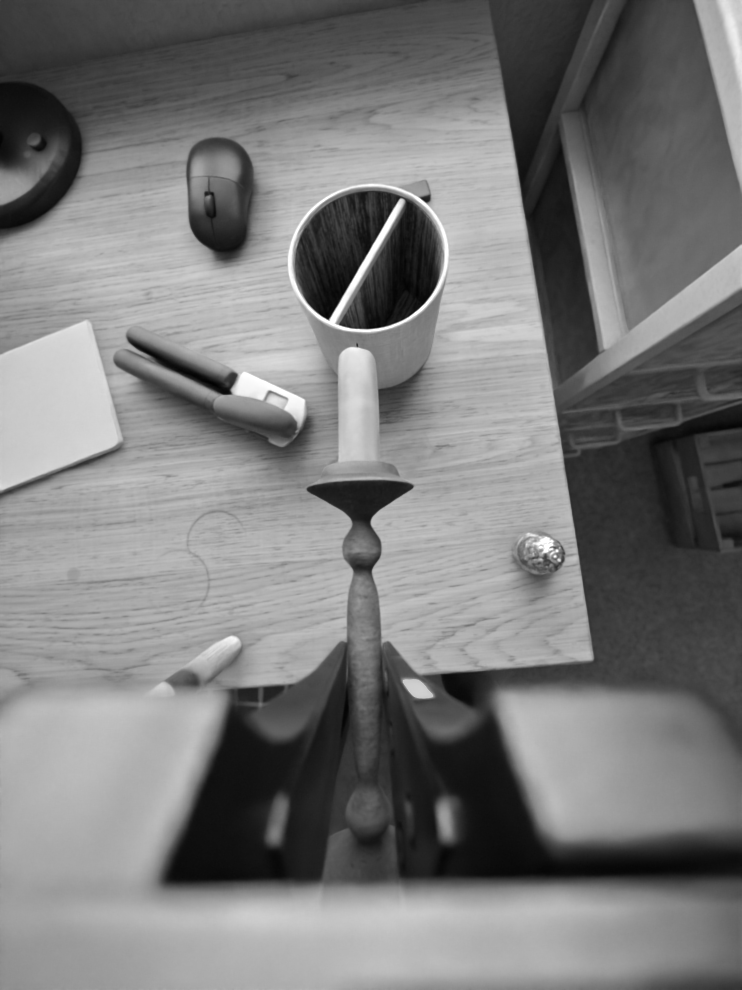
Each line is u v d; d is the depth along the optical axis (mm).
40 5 358
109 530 334
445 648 305
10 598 333
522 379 324
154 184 370
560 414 556
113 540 333
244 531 326
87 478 341
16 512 342
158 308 355
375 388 136
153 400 345
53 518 339
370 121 361
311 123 365
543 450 317
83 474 341
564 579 304
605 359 391
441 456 322
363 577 123
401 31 370
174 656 318
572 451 1045
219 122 372
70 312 360
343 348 257
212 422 339
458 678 662
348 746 1000
